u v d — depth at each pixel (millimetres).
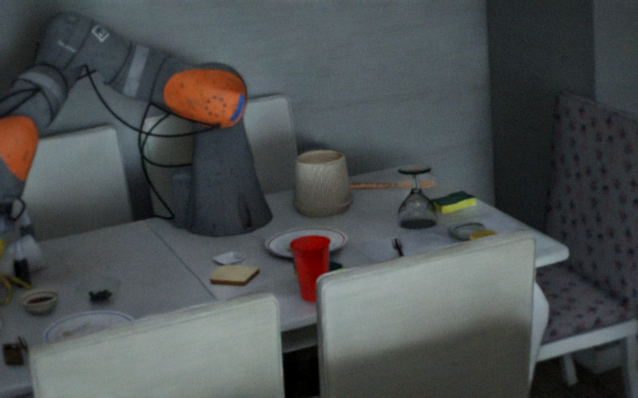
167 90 3108
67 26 3040
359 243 3087
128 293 2895
